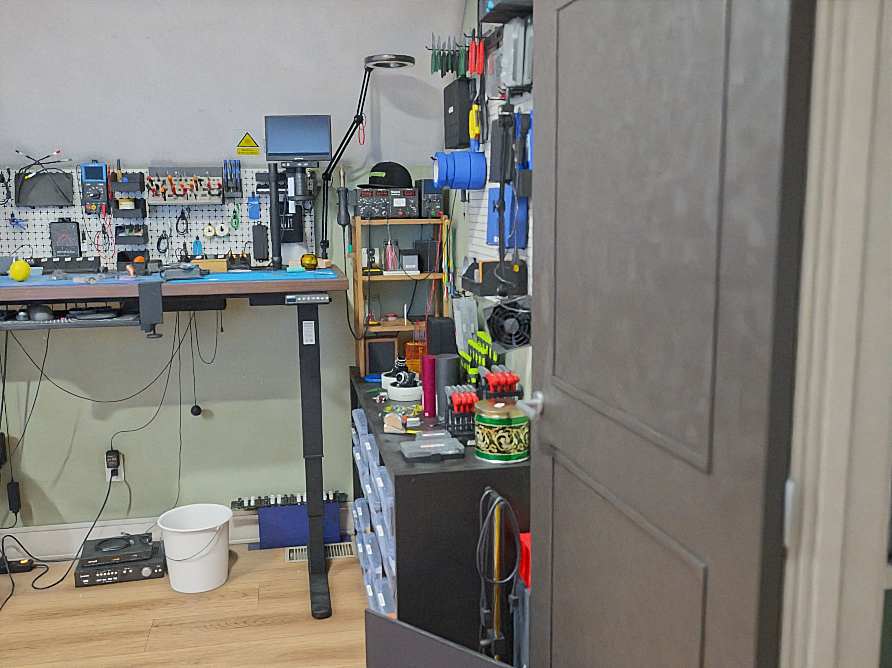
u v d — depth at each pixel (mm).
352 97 3213
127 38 2880
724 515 1187
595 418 1609
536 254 1881
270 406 3588
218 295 2965
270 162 3417
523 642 2168
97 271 3120
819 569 1120
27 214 3269
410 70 3151
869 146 1037
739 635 1166
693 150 1219
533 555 2004
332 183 3492
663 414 1346
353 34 2992
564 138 1690
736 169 1118
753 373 1103
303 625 2927
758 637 1129
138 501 3545
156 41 2905
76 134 3171
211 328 3491
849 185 1040
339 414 3651
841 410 1088
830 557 1120
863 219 1051
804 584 1133
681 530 1308
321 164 3464
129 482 3526
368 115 3294
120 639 2847
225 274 3011
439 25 3013
